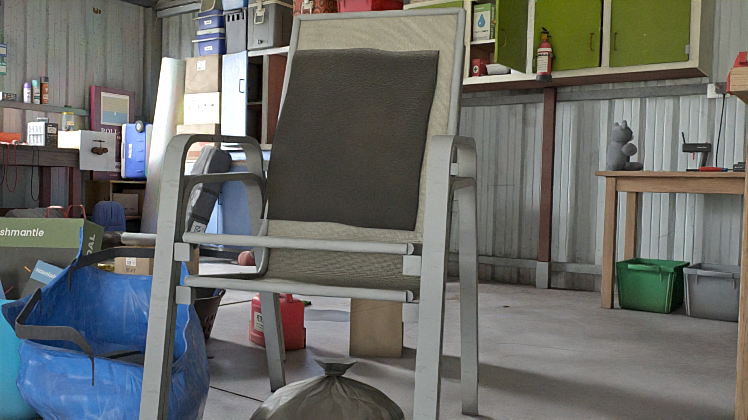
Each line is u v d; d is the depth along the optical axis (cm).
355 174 175.4
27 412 169.8
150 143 627.3
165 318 140.8
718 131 389.2
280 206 178.0
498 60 377.4
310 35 191.9
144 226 605.7
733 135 384.8
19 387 148.3
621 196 421.2
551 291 426.5
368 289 131.9
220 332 282.7
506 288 434.3
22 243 192.4
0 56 569.9
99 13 635.8
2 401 166.8
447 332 295.0
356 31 188.4
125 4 660.0
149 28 671.1
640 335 299.8
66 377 146.7
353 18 189.6
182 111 594.0
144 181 627.4
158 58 677.3
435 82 177.1
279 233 176.4
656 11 366.4
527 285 451.0
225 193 550.6
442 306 126.9
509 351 263.0
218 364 232.5
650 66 370.4
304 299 370.9
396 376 223.6
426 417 124.4
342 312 335.0
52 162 537.5
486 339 283.2
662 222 407.4
